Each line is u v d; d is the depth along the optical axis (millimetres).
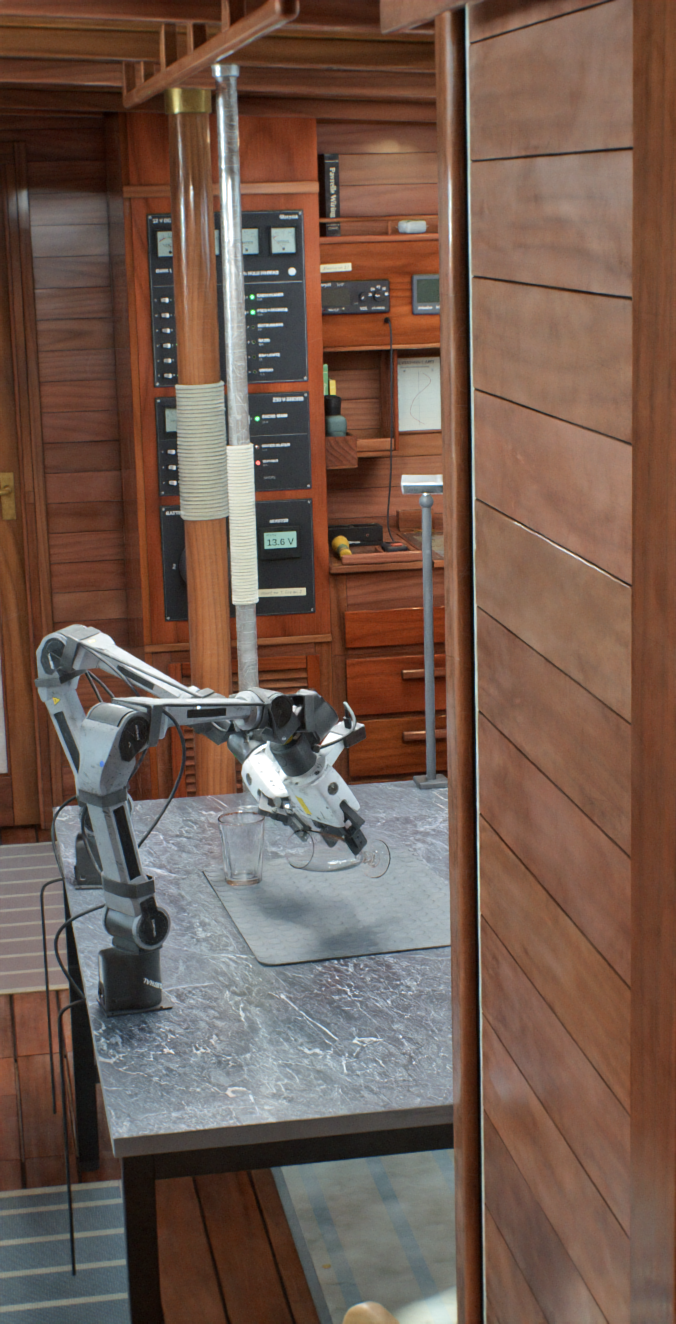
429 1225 3937
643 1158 1229
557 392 1480
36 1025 4954
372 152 6251
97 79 4198
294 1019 3003
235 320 4036
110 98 5312
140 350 5644
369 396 6402
